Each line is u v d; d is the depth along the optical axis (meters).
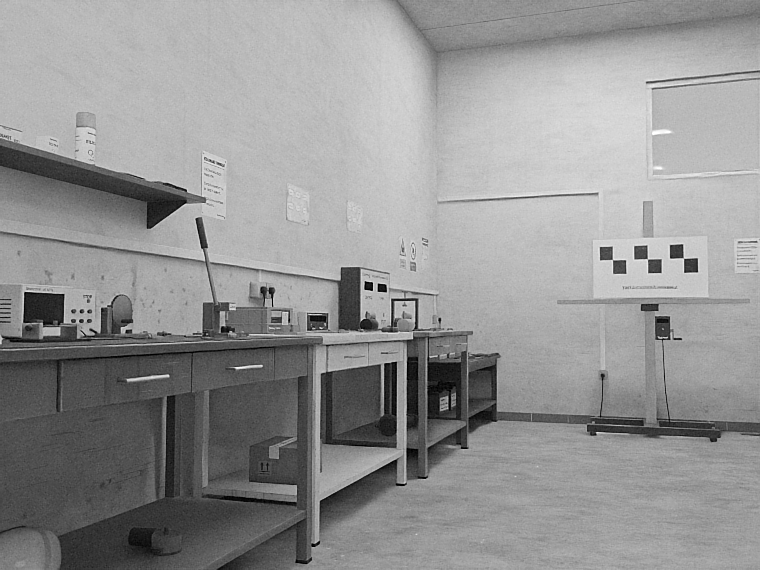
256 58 3.861
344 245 4.973
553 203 6.867
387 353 3.756
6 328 2.098
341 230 4.927
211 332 2.306
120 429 2.816
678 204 6.502
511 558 2.857
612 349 6.629
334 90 4.846
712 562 2.816
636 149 6.643
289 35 4.231
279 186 4.087
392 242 5.937
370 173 5.474
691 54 6.526
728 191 6.372
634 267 6.137
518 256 6.953
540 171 6.922
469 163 7.156
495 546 3.010
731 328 6.312
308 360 2.820
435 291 7.075
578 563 2.800
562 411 6.749
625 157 6.672
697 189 6.456
